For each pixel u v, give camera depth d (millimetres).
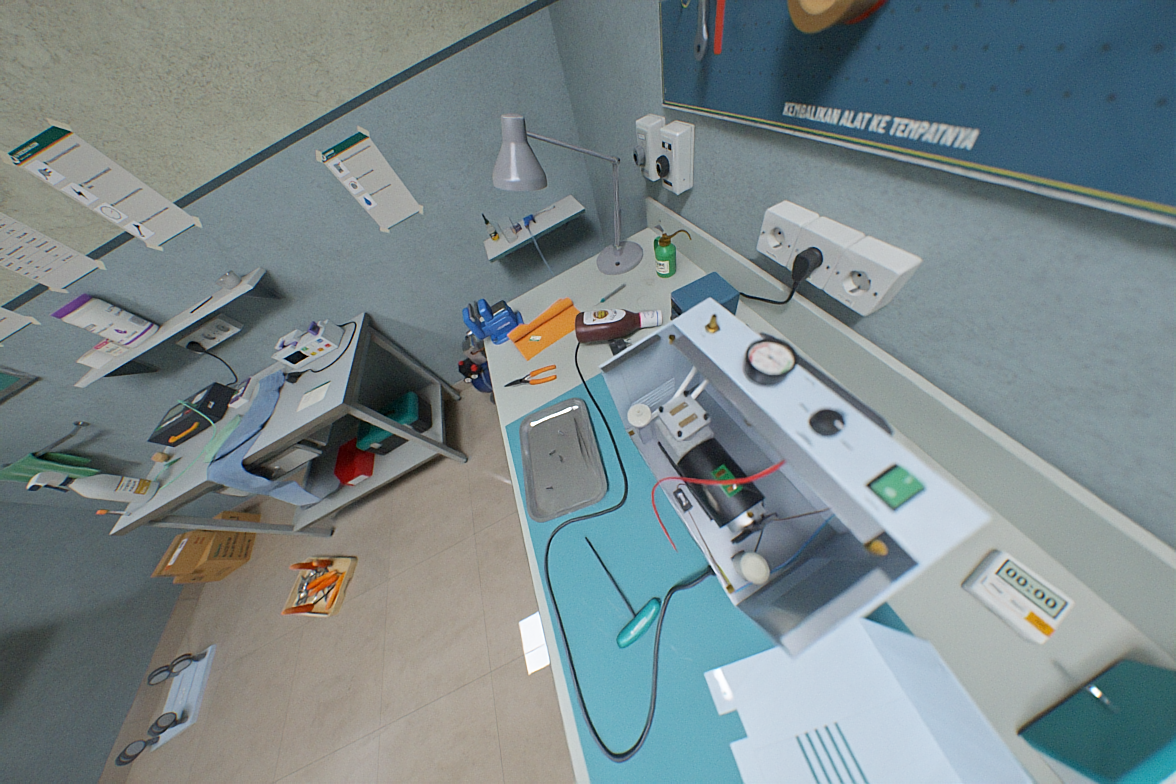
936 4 237
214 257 1046
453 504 1623
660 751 341
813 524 406
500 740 1025
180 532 1848
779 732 321
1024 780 202
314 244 1145
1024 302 280
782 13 343
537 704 1052
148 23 680
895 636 290
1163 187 185
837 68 321
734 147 525
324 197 1056
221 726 1322
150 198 880
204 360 1277
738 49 415
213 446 1108
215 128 839
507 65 999
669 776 328
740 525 365
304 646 1421
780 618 260
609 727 365
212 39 733
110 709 1356
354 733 1160
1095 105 194
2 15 601
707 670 368
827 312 506
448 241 1347
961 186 284
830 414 253
